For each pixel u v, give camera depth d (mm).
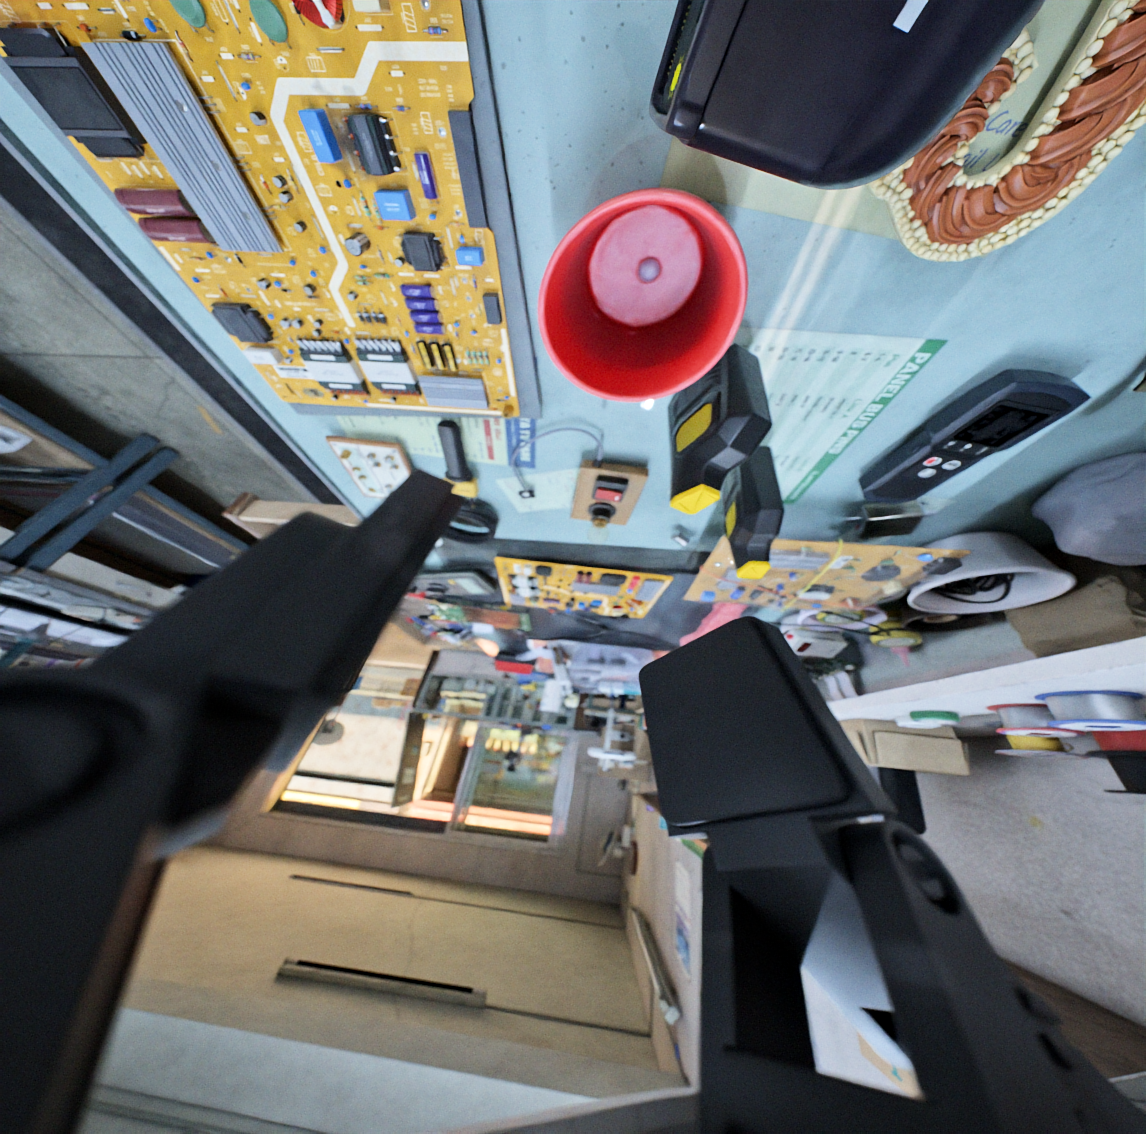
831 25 79
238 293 287
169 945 2475
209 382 1201
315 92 191
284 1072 1532
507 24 177
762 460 346
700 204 162
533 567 666
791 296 265
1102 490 329
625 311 270
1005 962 502
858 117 92
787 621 759
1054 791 484
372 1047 1592
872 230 229
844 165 101
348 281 271
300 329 308
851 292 259
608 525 551
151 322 1033
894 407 334
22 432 1192
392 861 4298
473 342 303
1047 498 372
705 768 61
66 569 1276
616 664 1209
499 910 3558
